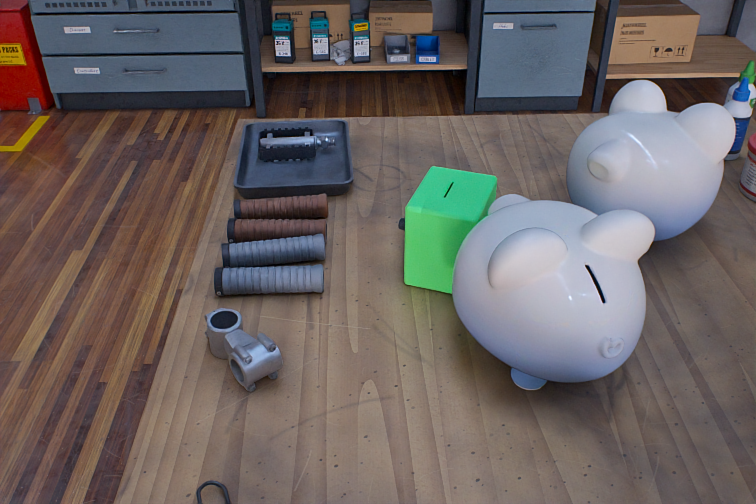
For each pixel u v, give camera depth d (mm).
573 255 661
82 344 2082
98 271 2375
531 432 689
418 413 709
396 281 886
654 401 721
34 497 1655
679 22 3326
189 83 3345
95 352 2054
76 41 3223
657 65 3399
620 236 658
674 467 654
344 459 663
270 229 933
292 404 720
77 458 1746
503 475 648
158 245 2499
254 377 718
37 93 3404
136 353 2050
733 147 1127
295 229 934
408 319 826
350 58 3347
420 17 3430
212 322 771
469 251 710
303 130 1187
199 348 788
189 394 731
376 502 625
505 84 3304
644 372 754
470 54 3233
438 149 1179
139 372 1987
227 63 3297
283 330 812
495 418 703
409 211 818
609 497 628
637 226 658
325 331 810
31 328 2141
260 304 850
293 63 3322
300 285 849
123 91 3358
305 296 862
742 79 1156
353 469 654
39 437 1800
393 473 650
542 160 1146
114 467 1723
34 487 1677
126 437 1799
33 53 3309
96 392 1926
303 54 3421
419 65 3297
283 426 696
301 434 688
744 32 3773
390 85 3687
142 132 3244
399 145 1192
